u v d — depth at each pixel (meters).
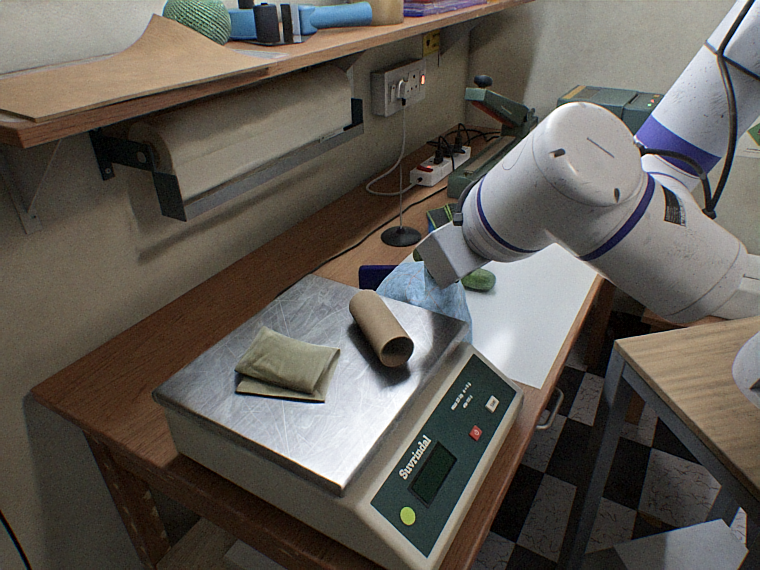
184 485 0.633
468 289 0.962
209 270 1.060
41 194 0.747
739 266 0.486
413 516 0.513
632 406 1.681
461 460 0.578
